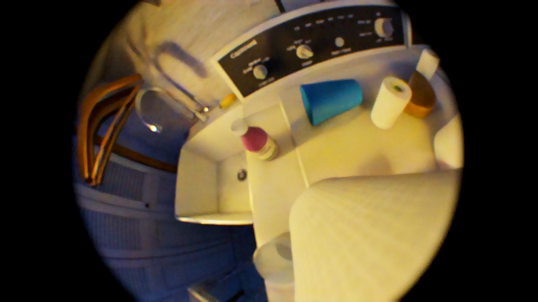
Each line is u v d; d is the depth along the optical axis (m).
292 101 0.239
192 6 0.142
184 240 0.682
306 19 0.159
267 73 0.277
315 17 0.152
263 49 0.226
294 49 0.225
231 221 0.288
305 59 0.243
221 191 0.749
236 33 0.278
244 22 0.245
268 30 0.188
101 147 0.115
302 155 0.188
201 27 0.222
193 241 0.750
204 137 0.600
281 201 0.196
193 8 0.150
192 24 0.200
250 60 0.247
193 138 0.588
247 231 1.106
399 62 0.126
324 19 0.151
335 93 0.138
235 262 1.006
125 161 0.471
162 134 0.634
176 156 0.920
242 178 0.703
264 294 0.708
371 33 0.141
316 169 0.170
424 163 0.077
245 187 0.671
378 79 0.154
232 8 0.191
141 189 0.545
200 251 0.748
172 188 0.798
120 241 0.239
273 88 0.313
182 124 0.616
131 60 0.186
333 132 0.175
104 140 0.125
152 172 0.669
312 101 0.145
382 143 0.128
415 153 0.091
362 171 0.134
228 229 1.177
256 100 0.329
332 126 0.179
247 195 0.646
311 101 0.145
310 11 0.141
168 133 0.645
